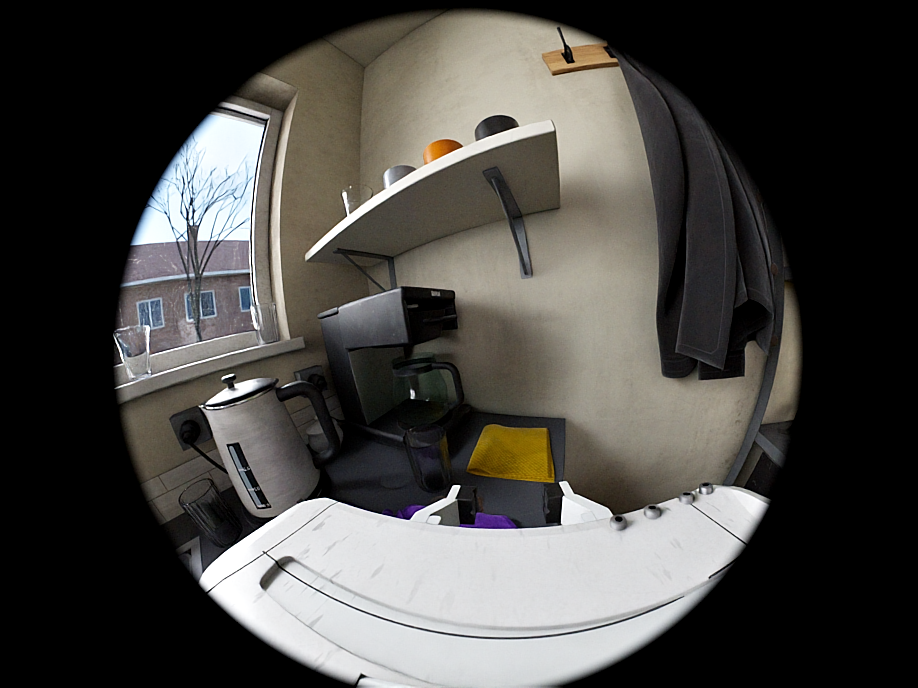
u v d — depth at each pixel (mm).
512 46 200
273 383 231
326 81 298
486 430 421
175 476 137
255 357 326
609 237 314
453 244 479
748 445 181
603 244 325
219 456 233
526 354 464
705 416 270
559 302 401
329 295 525
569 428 452
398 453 394
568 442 460
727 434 236
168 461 137
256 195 346
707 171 95
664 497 341
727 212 94
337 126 419
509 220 300
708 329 161
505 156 193
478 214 371
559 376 438
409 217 345
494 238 429
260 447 186
